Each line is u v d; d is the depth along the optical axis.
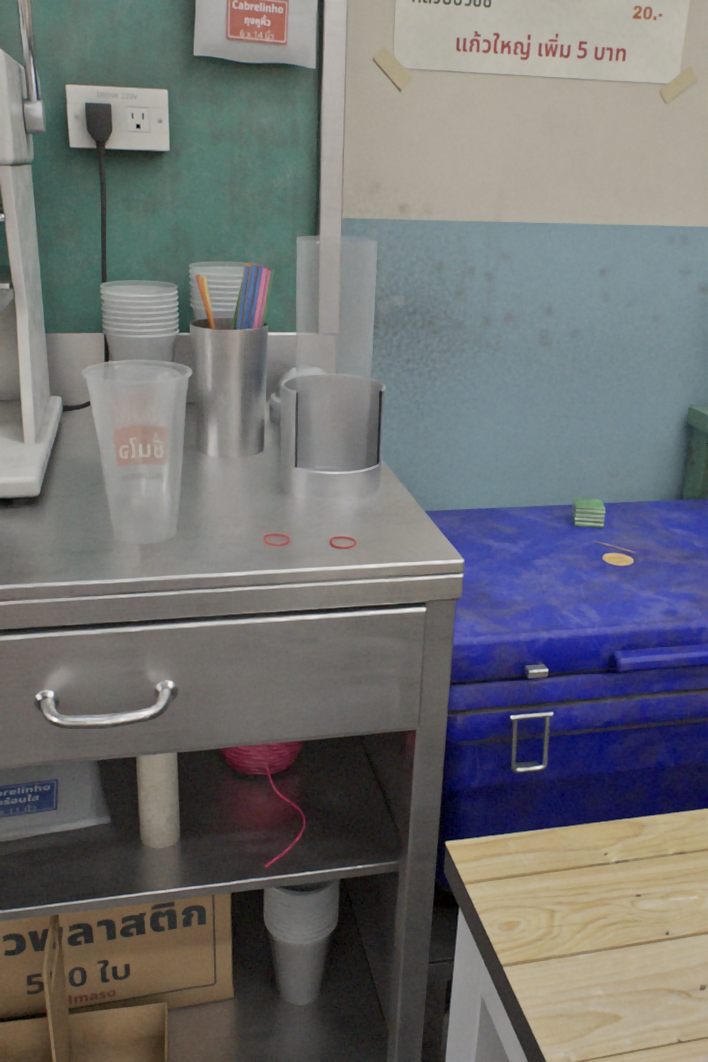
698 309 1.634
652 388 1.669
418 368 1.564
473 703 1.098
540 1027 0.516
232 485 1.030
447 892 1.322
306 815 1.124
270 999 1.241
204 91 1.226
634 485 1.731
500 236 1.515
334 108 1.248
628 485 1.728
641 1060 0.499
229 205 1.281
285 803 1.144
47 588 0.782
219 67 1.220
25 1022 1.129
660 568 1.268
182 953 1.195
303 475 0.992
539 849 0.651
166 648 0.820
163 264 1.290
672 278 1.604
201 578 0.808
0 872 1.018
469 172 1.469
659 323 1.628
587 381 1.637
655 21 1.447
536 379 1.616
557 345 1.602
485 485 1.666
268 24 1.173
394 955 1.062
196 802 1.140
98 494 0.988
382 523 0.937
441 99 1.422
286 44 1.186
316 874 1.036
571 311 1.586
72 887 1.001
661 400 1.681
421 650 0.876
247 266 1.086
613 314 1.604
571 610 1.138
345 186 1.437
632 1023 0.520
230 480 1.046
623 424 1.682
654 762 1.220
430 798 0.962
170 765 1.033
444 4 1.375
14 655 0.792
